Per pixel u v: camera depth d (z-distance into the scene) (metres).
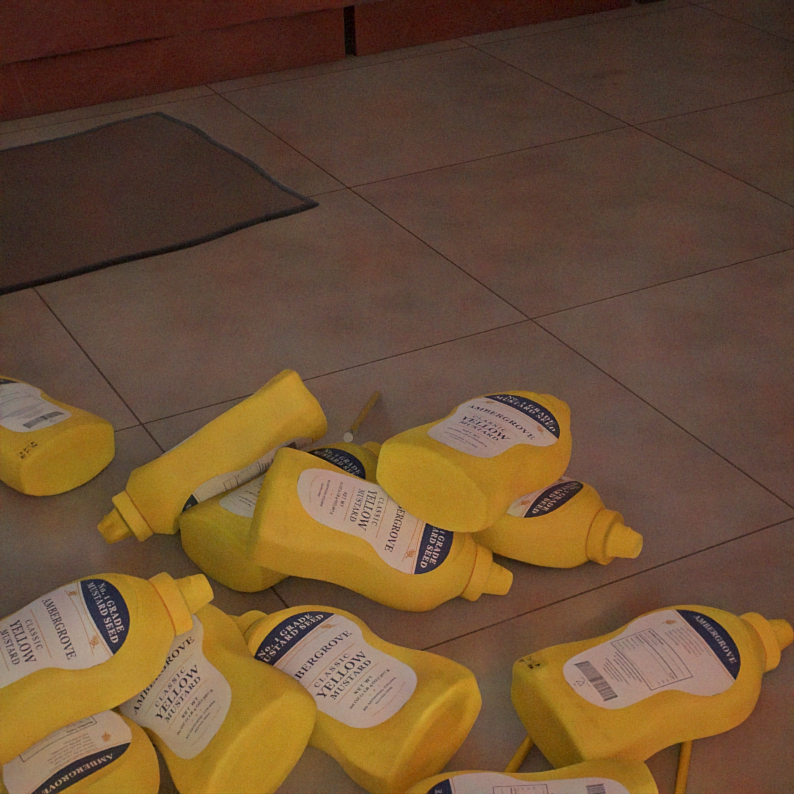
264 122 2.085
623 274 1.656
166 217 1.804
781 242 1.716
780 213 1.784
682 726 1.005
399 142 2.009
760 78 2.192
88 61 2.130
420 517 1.139
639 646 1.031
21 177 1.918
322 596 1.183
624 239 1.733
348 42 2.382
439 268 1.679
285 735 0.972
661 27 2.410
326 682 1.019
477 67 2.264
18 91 2.102
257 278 1.668
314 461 1.160
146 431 1.399
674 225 1.762
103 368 1.503
